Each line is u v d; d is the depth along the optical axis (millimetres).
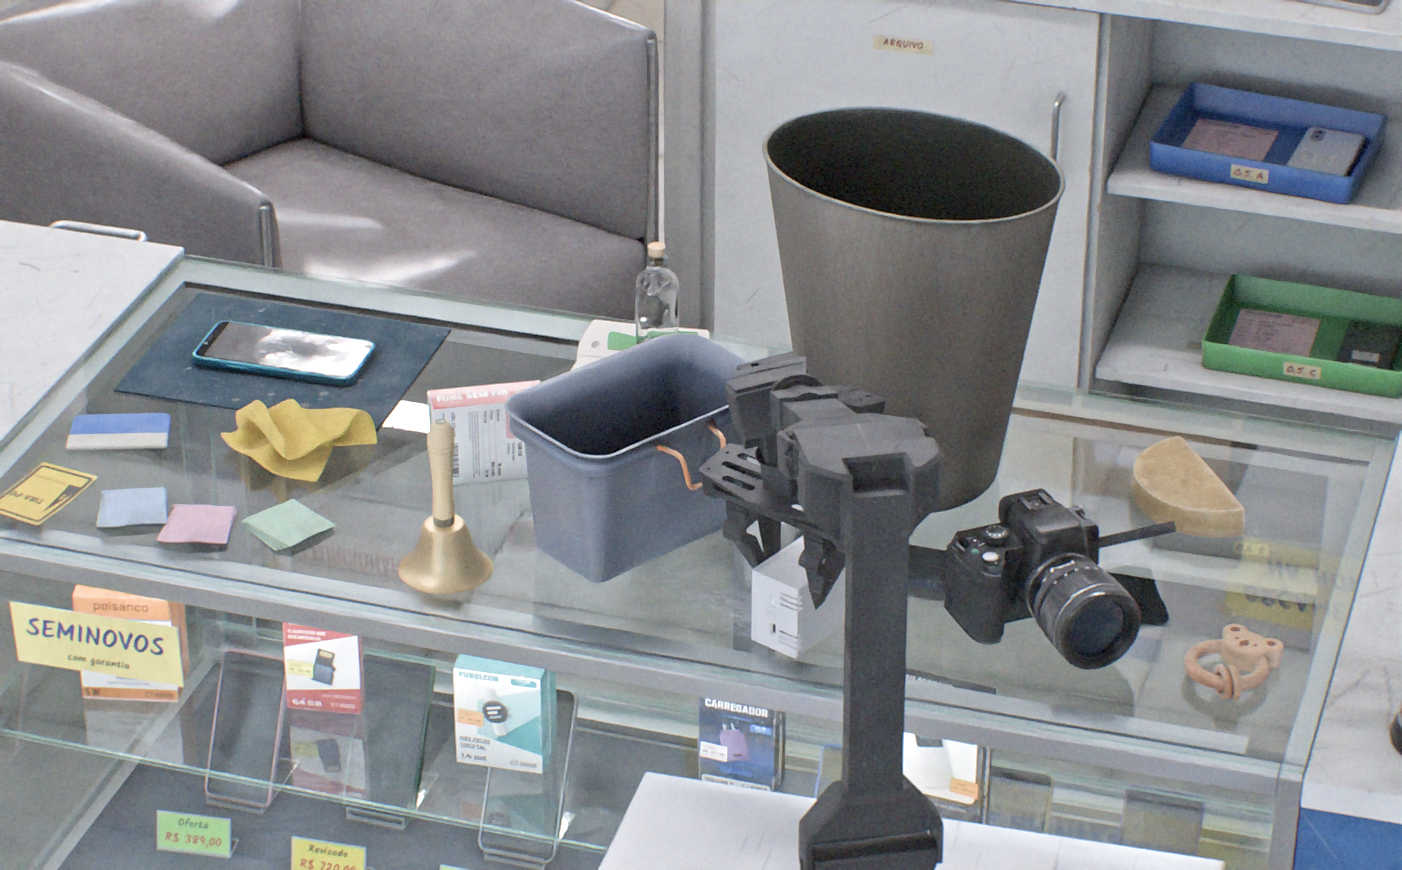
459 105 4675
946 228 2920
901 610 2475
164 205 4251
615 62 4578
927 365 2997
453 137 4695
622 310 4705
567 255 4629
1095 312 4471
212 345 3324
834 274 2986
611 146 4623
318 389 3273
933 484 2458
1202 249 4732
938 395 3014
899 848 2564
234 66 4747
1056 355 4477
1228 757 2784
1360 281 4683
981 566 2884
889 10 4322
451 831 3442
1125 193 4384
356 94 4768
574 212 4694
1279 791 2767
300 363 3296
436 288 4505
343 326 3380
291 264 4500
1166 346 4560
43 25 4613
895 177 3131
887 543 2448
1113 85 4348
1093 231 4400
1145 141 4485
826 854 2558
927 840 2573
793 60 4393
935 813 2557
